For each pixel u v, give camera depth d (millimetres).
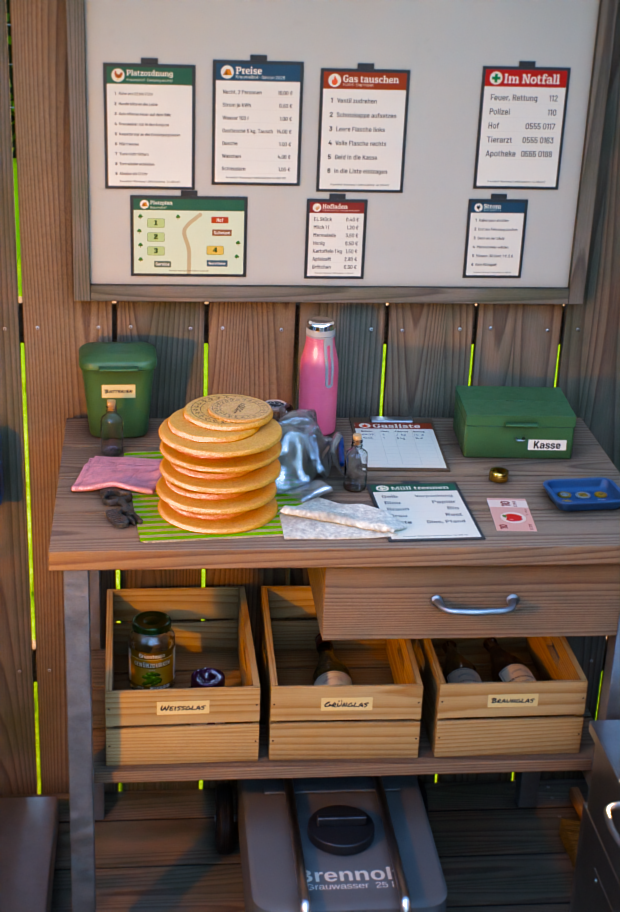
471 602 2495
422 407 2963
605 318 2926
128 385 2727
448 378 2944
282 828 2758
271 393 2921
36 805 3062
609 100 2757
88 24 2600
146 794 3238
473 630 2517
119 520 2441
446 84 2700
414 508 2543
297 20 2631
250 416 2429
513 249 2832
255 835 2737
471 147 2750
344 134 2715
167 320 2842
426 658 2757
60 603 3056
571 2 2665
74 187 2696
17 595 3041
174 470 2455
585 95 2733
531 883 3017
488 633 2522
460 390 2837
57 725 3169
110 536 2410
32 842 2954
